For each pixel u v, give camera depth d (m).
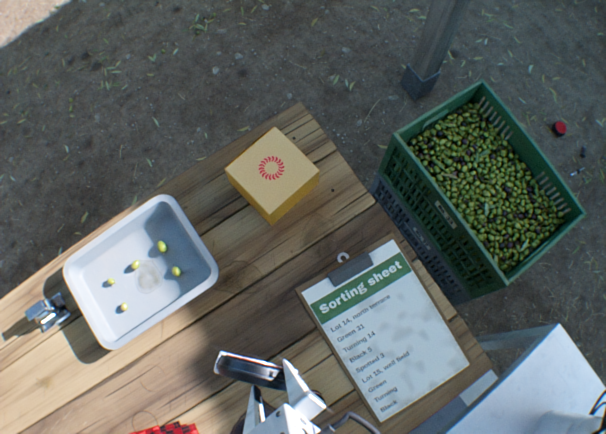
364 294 0.969
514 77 2.113
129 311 0.947
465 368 0.933
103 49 2.105
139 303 0.952
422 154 1.444
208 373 0.924
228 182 1.029
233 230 1.002
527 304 1.833
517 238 1.413
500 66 2.125
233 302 0.963
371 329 0.951
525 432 0.901
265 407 0.909
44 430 0.871
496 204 1.407
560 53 2.171
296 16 2.163
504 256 1.363
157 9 2.168
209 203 1.015
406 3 2.205
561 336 0.958
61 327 0.937
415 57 1.842
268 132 0.972
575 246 1.903
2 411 0.875
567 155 2.016
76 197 1.907
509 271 1.407
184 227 0.950
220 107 2.026
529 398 0.922
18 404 0.882
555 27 2.218
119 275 0.966
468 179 1.426
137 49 2.104
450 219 1.372
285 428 0.407
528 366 0.941
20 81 2.059
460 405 1.423
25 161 1.947
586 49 2.192
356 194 1.028
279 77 2.070
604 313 1.825
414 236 1.704
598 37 2.222
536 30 2.202
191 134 1.990
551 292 1.844
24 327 0.930
